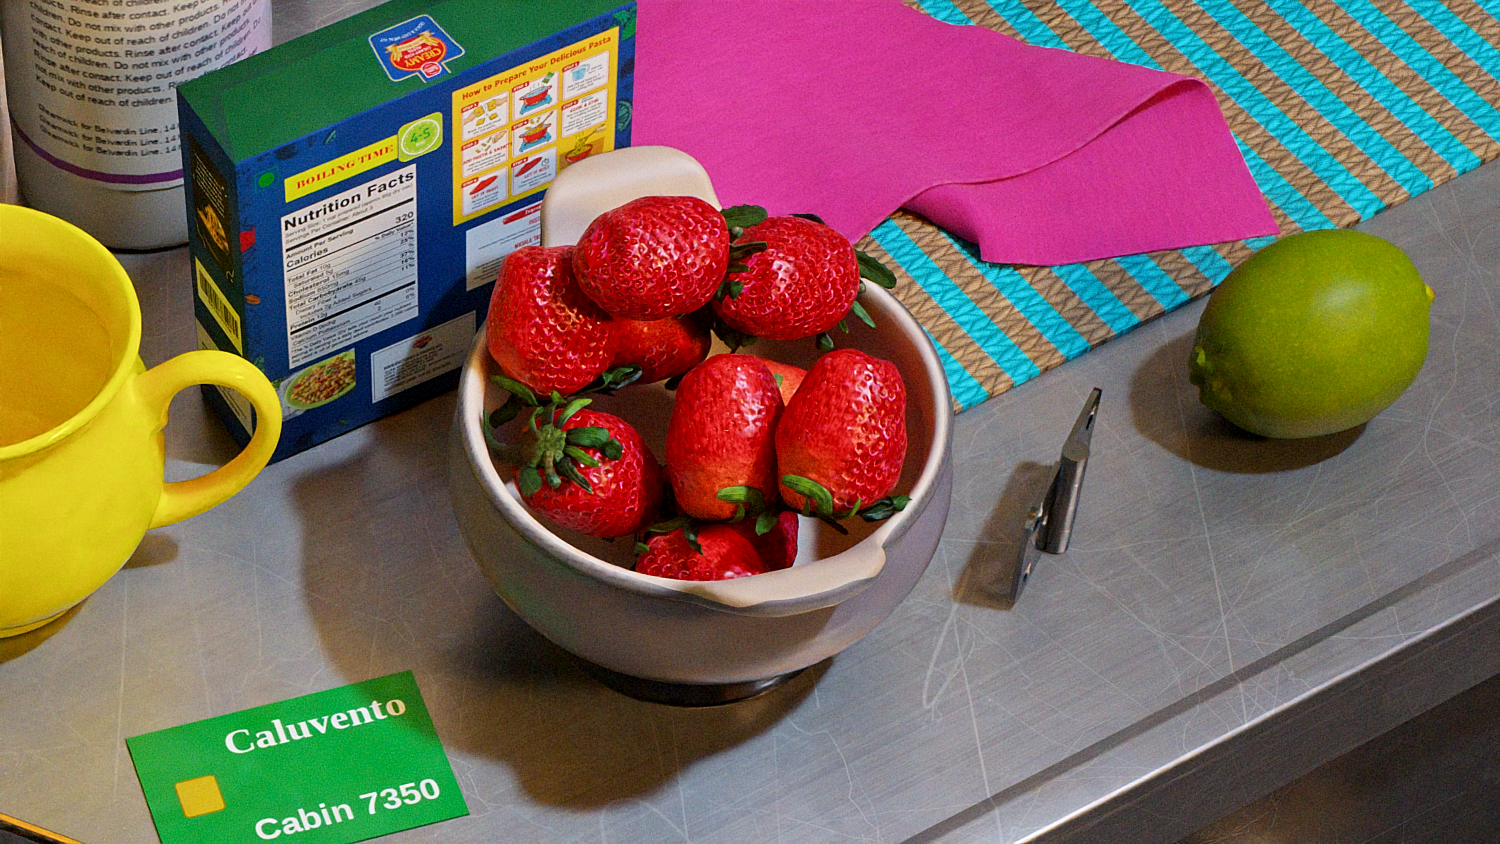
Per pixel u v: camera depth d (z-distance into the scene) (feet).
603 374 3.519
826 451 3.353
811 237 3.505
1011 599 3.674
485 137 3.633
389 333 3.777
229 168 3.517
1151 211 3.993
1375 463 3.785
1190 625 3.668
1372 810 3.985
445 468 3.830
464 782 3.587
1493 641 3.712
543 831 3.548
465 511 3.524
